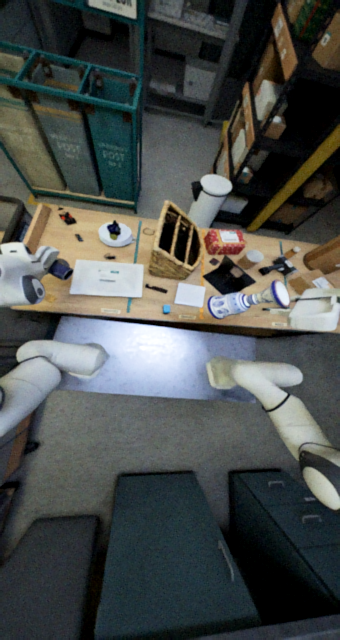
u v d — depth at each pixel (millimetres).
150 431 1436
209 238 948
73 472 1287
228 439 1504
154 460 1381
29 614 746
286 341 1868
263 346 1811
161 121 2674
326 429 1653
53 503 1221
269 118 1203
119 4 1024
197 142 2651
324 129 1301
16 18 1761
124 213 2054
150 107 2606
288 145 1405
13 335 925
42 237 881
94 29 2999
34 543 1027
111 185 1786
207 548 817
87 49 2959
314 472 345
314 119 1402
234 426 1542
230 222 2261
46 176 1725
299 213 2070
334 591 689
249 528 1128
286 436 464
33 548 1001
